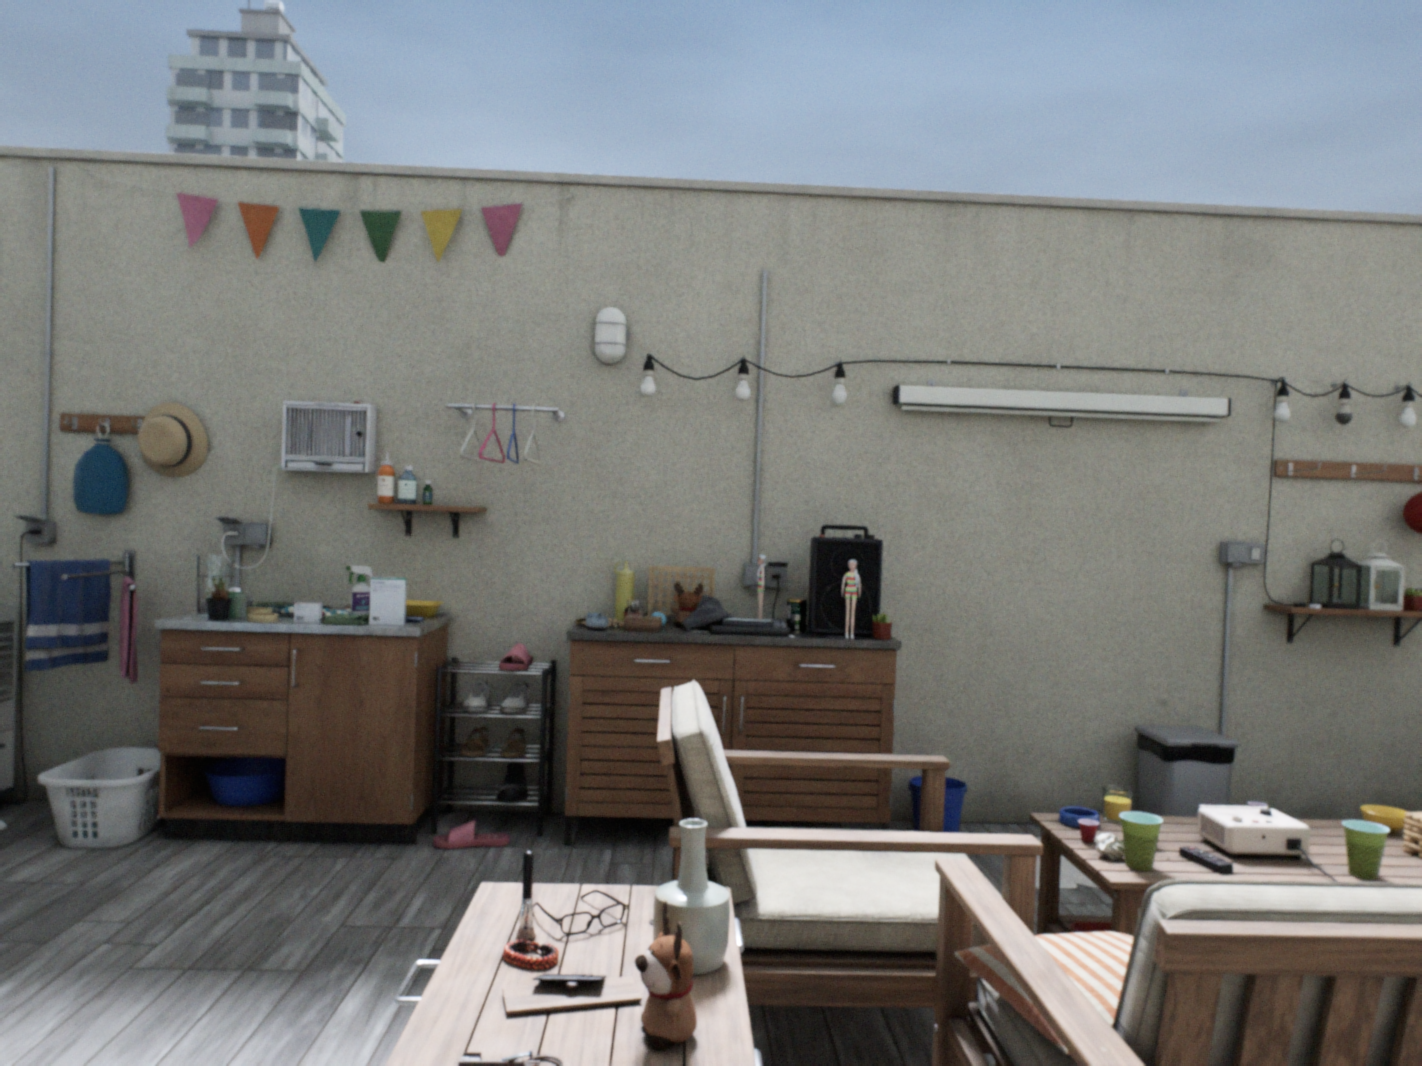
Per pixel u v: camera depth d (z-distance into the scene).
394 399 4.199
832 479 4.277
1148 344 4.319
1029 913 2.161
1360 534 4.372
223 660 3.695
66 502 4.155
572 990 1.562
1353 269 4.348
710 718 2.556
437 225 4.152
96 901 3.161
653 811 3.817
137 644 4.177
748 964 2.202
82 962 2.745
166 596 4.178
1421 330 4.365
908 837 2.167
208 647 3.692
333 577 4.204
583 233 4.216
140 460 4.163
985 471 4.302
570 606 4.245
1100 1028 1.365
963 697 4.318
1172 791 4.021
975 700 4.321
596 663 3.797
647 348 4.236
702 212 4.233
